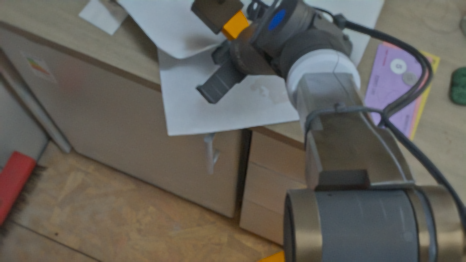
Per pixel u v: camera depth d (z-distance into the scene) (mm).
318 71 458
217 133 1014
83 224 1619
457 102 794
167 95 795
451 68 819
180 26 758
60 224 1617
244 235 1617
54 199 1641
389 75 811
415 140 782
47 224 1617
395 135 414
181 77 803
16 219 1466
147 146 1281
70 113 1299
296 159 892
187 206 1642
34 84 1209
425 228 320
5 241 1598
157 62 813
